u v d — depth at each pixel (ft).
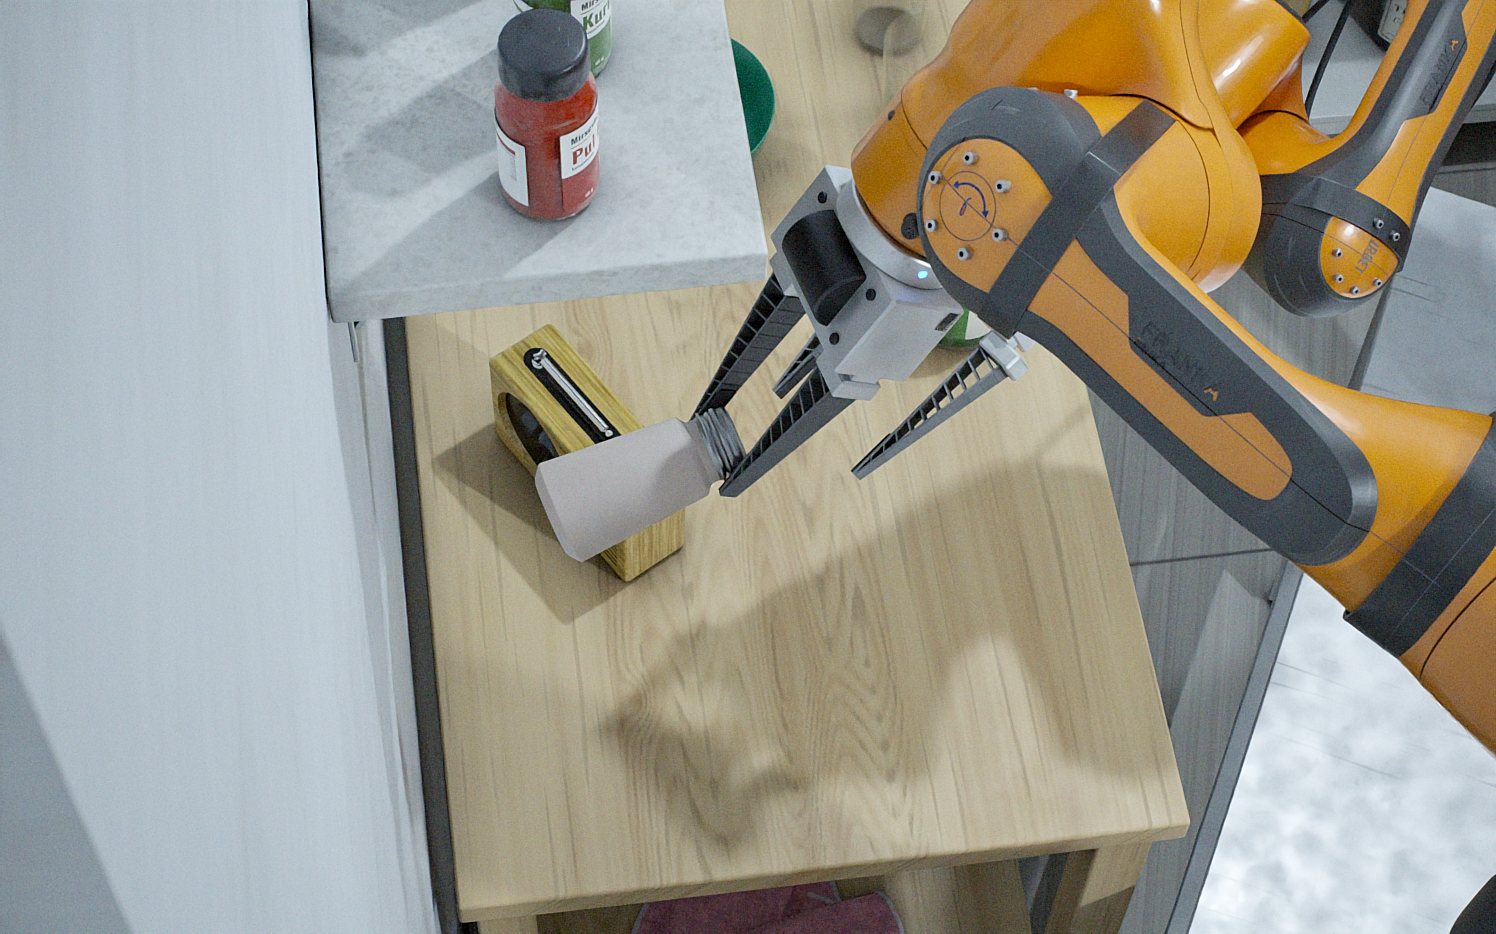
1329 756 6.345
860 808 5.871
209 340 2.159
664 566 6.172
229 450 2.238
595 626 6.087
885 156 4.326
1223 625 8.950
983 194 3.842
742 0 7.063
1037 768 5.932
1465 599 3.651
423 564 8.122
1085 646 6.093
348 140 4.166
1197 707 8.789
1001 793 5.898
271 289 2.913
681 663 6.044
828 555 6.199
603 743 5.936
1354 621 3.791
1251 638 8.927
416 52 4.262
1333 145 5.198
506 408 6.215
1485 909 3.760
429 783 6.487
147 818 1.501
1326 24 9.773
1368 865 6.201
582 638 6.070
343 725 3.386
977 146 3.854
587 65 3.867
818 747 5.945
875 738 5.960
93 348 1.483
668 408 6.395
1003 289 3.865
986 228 3.849
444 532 6.203
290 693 2.607
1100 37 4.082
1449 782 6.317
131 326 1.663
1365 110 5.183
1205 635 8.928
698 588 6.145
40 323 1.304
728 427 4.766
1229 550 9.101
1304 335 9.569
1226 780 8.150
